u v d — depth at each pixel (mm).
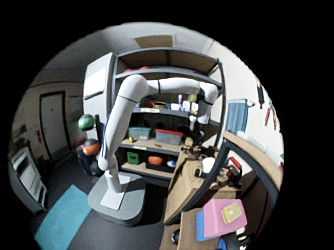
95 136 923
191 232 209
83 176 1065
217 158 168
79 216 514
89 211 610
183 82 173
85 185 920
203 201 313
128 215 435
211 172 189
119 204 493
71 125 1598
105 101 647
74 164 1311
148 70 440
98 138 864
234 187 237
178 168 677
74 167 1228
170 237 407
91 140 722
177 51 222
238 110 213
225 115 447
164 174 1055
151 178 1163
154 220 633
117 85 688
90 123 610
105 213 420
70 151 1851
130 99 211
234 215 97
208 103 212
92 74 452
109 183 506
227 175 318
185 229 230
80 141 1206
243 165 258
